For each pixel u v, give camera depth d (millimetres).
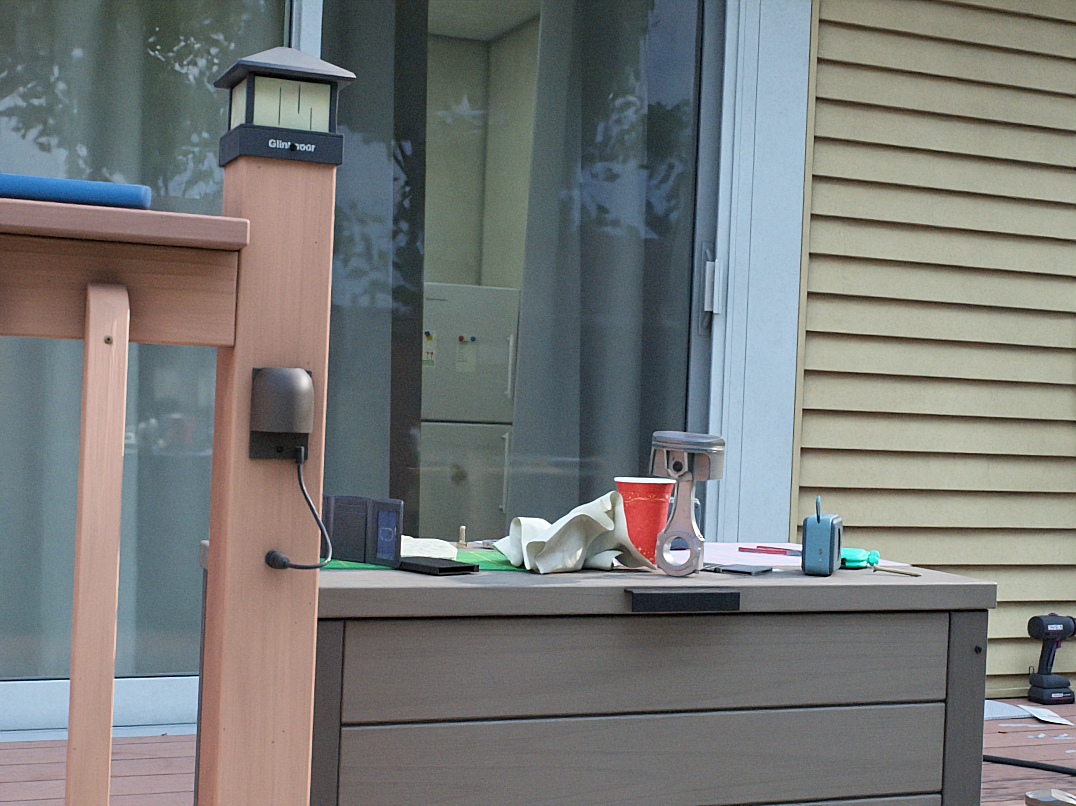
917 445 4274
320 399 1494
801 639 1946
